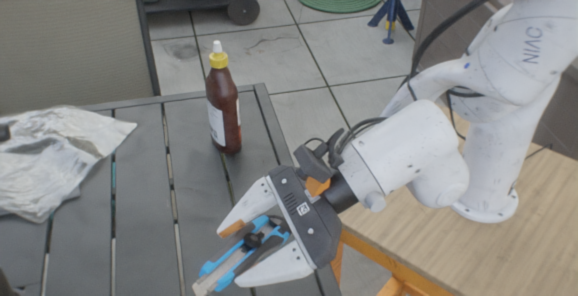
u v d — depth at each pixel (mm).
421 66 2637
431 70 673
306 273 616
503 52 591
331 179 640
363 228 968
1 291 822
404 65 2702
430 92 708
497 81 600
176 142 1153
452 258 920
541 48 569
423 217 987
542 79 591
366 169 623
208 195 1037
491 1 1977
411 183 684
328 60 2740
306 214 642
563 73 1693
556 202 1015
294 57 2764
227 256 661
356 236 972
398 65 2702
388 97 2503
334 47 2833
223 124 1069
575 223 977
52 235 967
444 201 690
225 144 1102
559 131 1751
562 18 550
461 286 879
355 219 983
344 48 2825
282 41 2882
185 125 1195
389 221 980
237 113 1066
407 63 2715
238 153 1126
